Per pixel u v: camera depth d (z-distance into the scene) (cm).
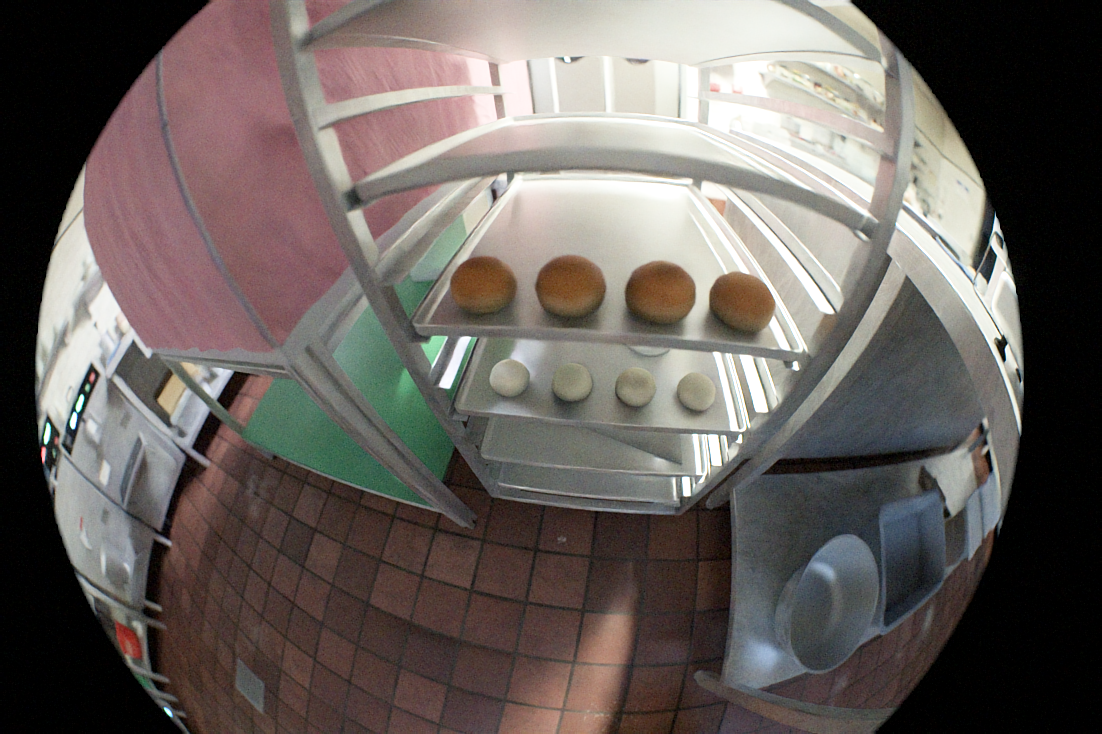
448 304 38.3
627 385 43.9
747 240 61.7
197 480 100.5
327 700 44.5
